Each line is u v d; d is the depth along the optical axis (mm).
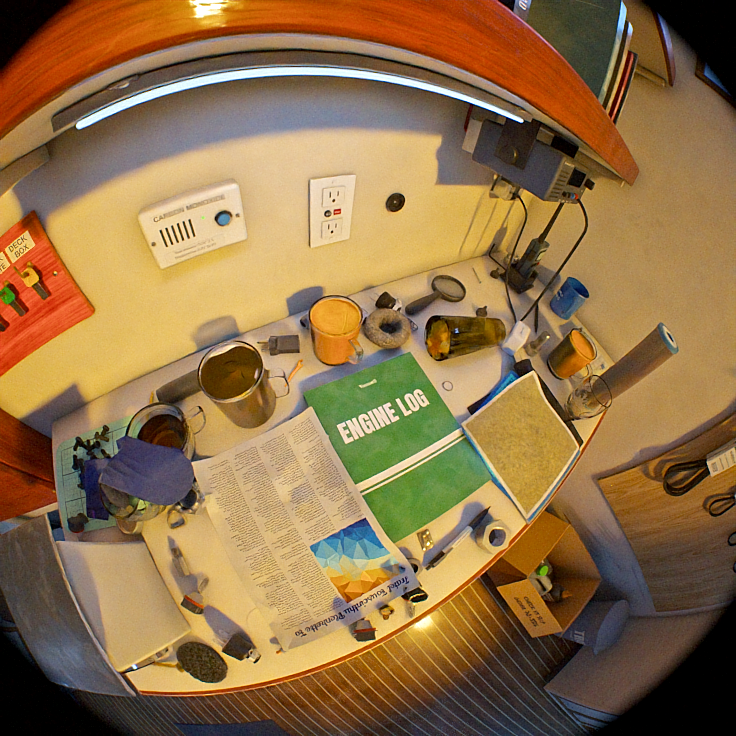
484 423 397
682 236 251
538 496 328
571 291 530
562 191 249
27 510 216
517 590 579
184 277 313
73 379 286
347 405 387
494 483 346
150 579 190
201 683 117
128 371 360
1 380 165
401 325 460
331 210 354
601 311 539
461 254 646
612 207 396
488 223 591
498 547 270
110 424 322
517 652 526
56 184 116
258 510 302
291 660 178
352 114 250
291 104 209
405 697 430
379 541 279
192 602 187
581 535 729
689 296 281
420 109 274
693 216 201
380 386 410
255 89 176
